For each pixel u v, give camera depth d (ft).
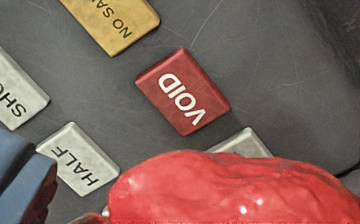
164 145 0.876
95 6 0.721
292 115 0.826
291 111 0.822
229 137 0.858
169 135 0.863
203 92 0.790
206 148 0.874
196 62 0.779
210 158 0.174
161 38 0.765
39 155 0.176
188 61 0.763
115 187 0.166
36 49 0.787
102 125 0.860
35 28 0.766
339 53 0.806
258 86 0.800
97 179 0.901
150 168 0.164
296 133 0.846
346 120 0.825
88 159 0.878
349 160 0.871
